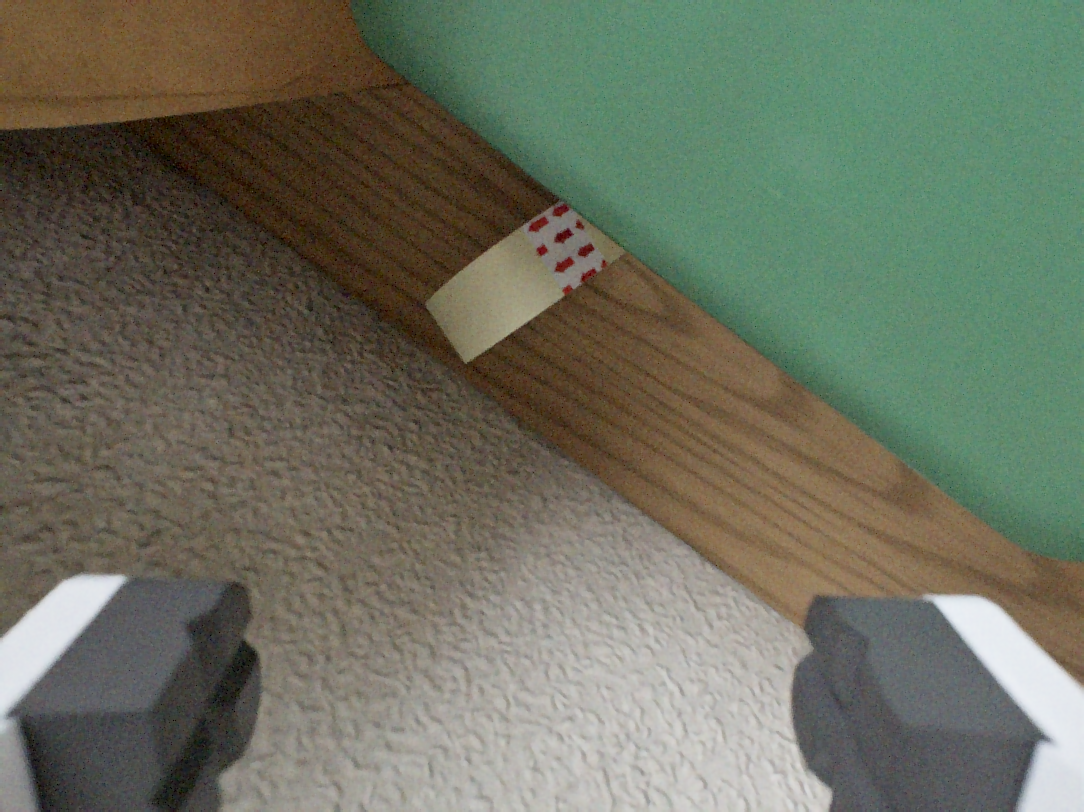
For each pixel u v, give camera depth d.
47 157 0.266
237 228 0.279
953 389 0.110
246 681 0.070
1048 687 0.057
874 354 0.114
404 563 0.201
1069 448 0.107
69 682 0.054
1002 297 0.102
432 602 0.196
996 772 0.054
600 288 0.222
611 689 0.198
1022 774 0.054
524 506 0.233
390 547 0.203
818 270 0.112
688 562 0.244
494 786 0.168
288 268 0.274
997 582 0.202
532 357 0.246
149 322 0.229
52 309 0.218
